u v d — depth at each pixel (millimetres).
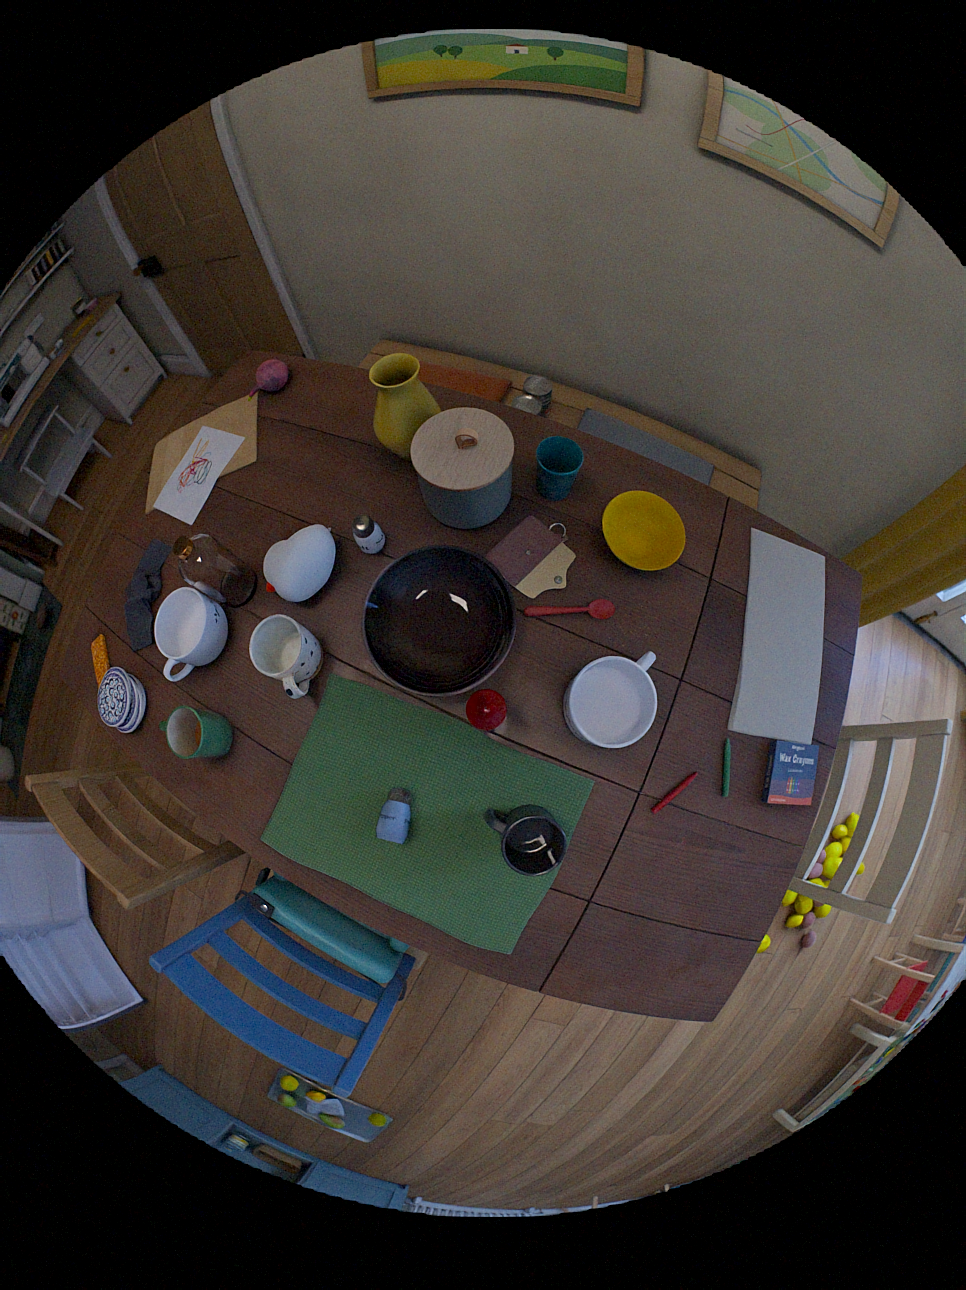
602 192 569
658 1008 506
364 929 727
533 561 691
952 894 1011
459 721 637
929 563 812
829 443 873
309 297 1141
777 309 638
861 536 1077
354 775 619
